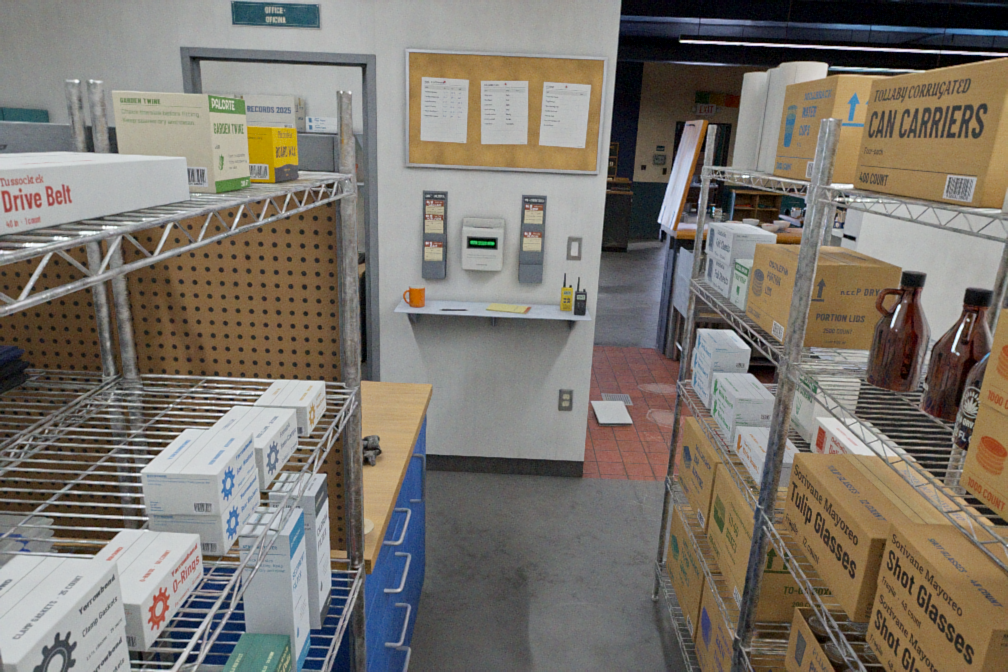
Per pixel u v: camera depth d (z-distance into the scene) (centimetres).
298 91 536.4
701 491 226.6
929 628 102.9
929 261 276.2
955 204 102.6
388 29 310.4
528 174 327.7
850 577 127.1
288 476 116.9
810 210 144.5
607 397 490.0
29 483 139.5
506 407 362.7
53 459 137.8
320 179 100.1
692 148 553.3
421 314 348.9
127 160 56.4
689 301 239.8
